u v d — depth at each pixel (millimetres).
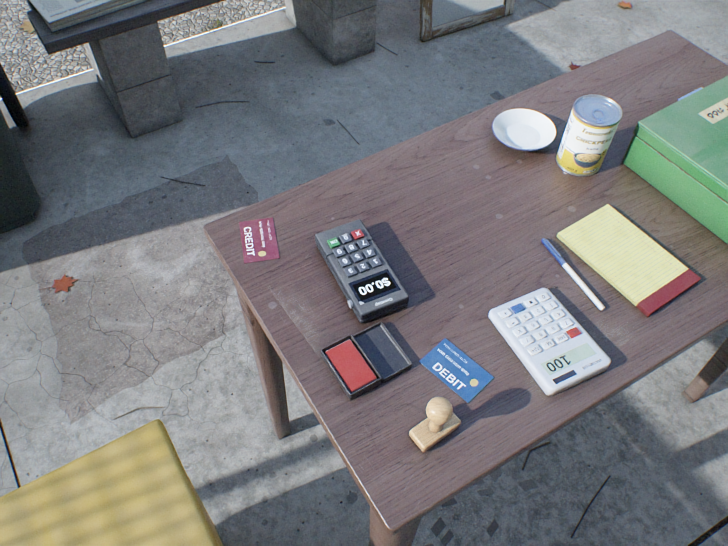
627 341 908
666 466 1581
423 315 936
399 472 799
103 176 2185
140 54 2090
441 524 1502
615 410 1669
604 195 1075
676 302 947
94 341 1805
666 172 1047
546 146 1111
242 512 1522
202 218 2073
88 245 2009
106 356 1776
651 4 2783
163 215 2081
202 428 1647
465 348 903
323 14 2428
